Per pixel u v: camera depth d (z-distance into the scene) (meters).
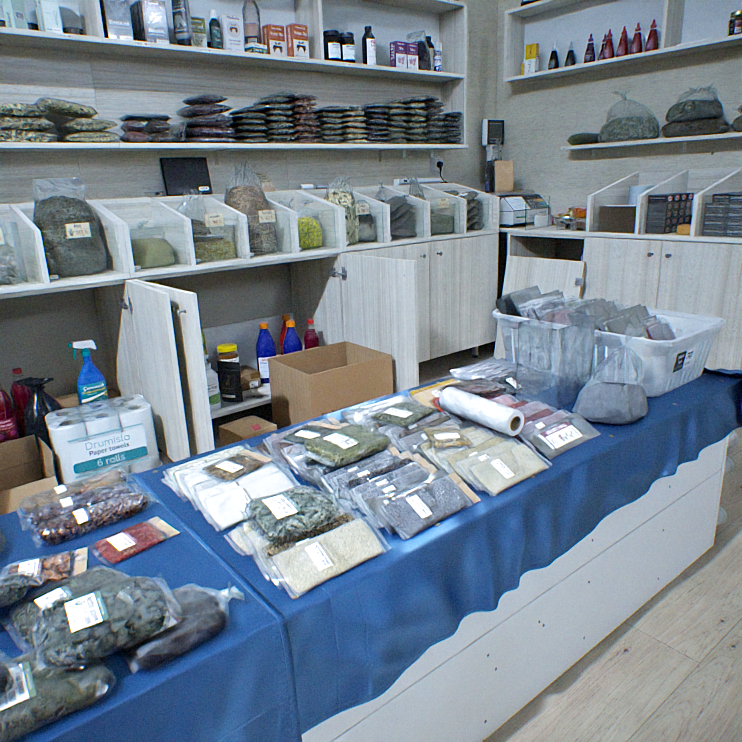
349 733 0.930
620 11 3.152
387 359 2.600
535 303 1.822
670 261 2.772
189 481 1.106
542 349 1.715
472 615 1.073
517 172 3.847
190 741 0.730
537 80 3.588
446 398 1.358
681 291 2.762
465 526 1.000
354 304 2.797
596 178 3.450
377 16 3.185
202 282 2.879
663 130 2.979
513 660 1.191
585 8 3.289
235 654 0.757
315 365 2.789
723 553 1.730
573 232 3.120
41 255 2.043
